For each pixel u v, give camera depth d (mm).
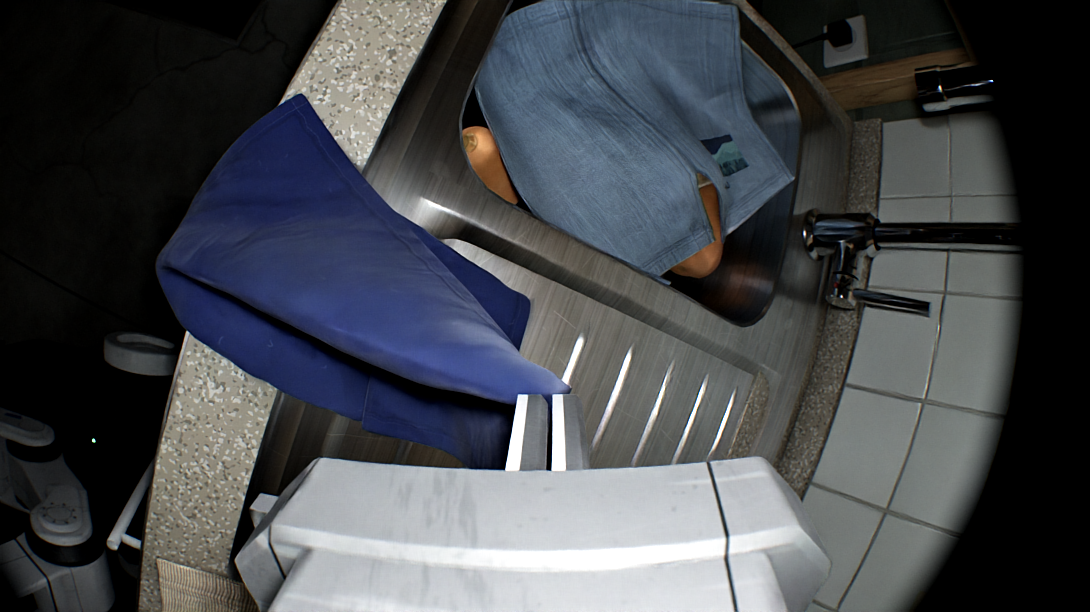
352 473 92
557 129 422
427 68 289
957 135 312
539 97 430
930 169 349
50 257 902
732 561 63
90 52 897
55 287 910
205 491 258
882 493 304
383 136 284
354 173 274
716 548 65
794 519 65
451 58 295
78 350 888
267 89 1075
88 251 942
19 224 859
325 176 270
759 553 63
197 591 250
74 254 928
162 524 247
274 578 80
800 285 420
